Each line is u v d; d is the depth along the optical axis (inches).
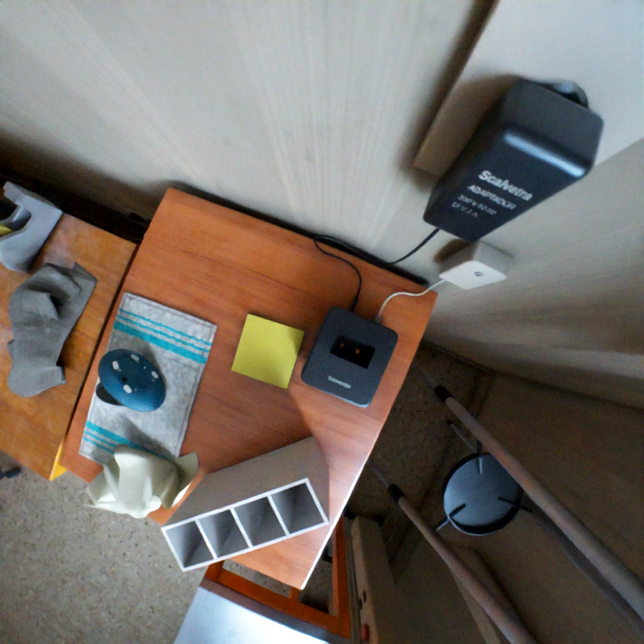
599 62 2.02
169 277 11.58
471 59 2.53
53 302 12.28
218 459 11.16
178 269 11.59
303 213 10.30
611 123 2.44
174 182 12.52
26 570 39.67
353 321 9.53
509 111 2.36
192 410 11.29
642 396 13.56
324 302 11.36
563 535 12.92
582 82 2.23
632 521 14.75
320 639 11.33
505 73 2.51
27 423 12.25
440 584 27.70
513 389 31.55
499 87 2.68
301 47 3.44
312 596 38.48
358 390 9.42
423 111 3.75
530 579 19.09
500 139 2.48
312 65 3.69
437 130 3.67
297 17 3.02
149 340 11.31
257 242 11.55
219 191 11.42
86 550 39.63
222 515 8.90
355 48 3.18
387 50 3.05
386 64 3.25
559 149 2.32
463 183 3.37
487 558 23.88
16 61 6.15
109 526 39.75
